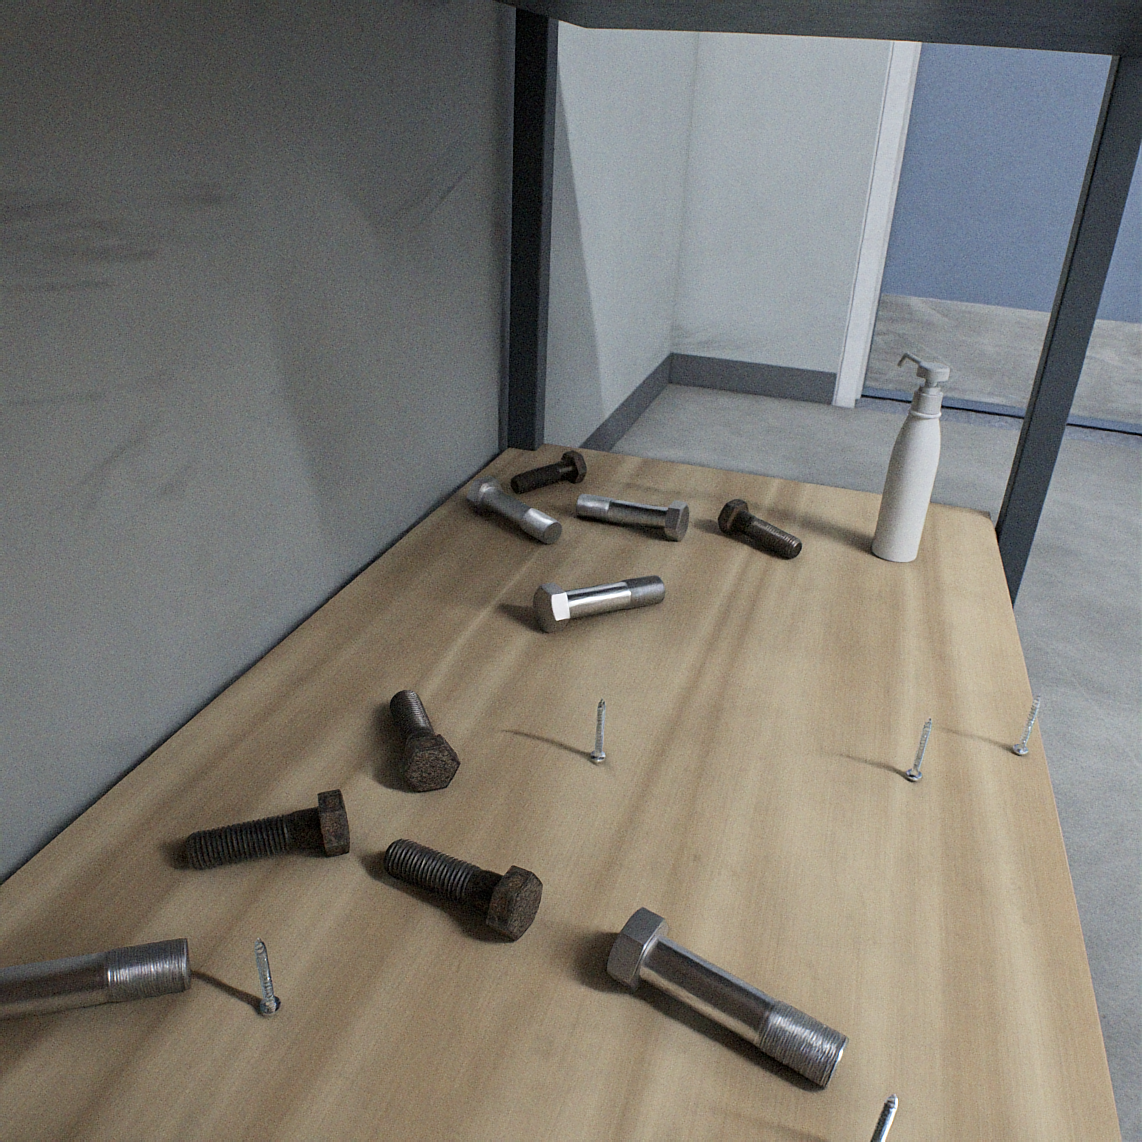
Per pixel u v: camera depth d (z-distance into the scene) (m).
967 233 2.074
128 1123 0.407
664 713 0.716
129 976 0.452
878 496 1.143
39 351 0.511
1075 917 0.542
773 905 0.545
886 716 0.723
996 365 2.172
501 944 0.512
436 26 0.875
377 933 0.514
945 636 0.840
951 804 0.632
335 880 0.548
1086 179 0.924
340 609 0.838
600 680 0.753
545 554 0.957
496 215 1.102
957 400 2.236
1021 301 2.097
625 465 1.201
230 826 0.555
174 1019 0.457
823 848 0.590
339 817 0.550
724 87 2.010
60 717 0.576
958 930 0.531
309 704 0.706
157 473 0.624
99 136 0.521
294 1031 0.456
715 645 0.809
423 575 0.904
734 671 0.773
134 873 0.544
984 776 0.660
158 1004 0.464
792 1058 0.436
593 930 0.523
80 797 0.605
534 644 0.798
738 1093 0.436
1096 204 0.912
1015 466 1.060
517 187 1.092
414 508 1.032
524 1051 0.453
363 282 0.838
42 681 0.557
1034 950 0.519
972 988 0.494
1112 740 1.052
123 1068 0.431
